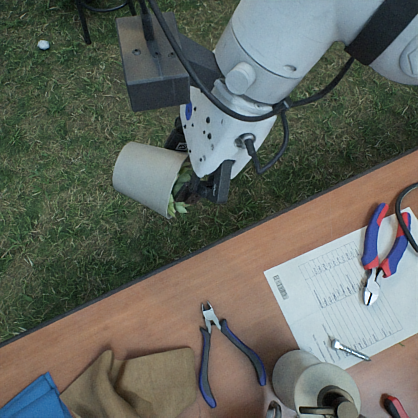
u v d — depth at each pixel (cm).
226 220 130.0
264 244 51.8
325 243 52.0
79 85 147.2
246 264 50.9
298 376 35.7
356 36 22.7
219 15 159.3
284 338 47.9
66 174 134.7
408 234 50.1
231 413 45.1
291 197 131.1
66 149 138.1
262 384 44.7
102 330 48.0
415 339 48.0
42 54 151.8
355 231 52.5
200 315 48.7
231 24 26.2
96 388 41.1
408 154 56.6
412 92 147.8
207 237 127.9
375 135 141.4
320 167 136.9
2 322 118.3
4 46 152.9
